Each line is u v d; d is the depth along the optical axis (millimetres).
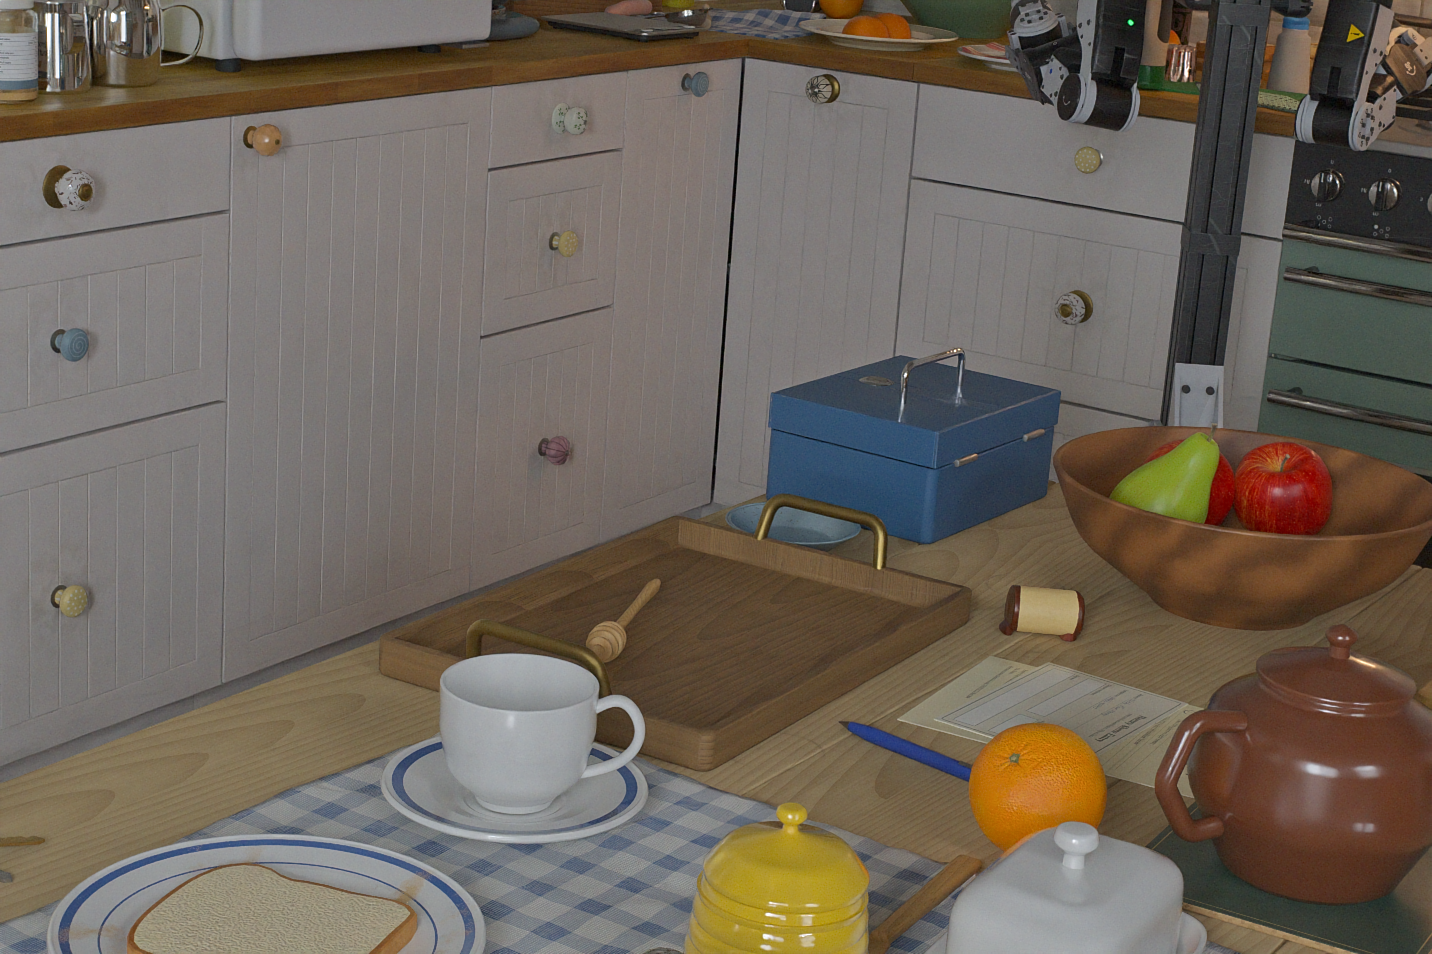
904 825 1446
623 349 3824
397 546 3461
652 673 1635
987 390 2072
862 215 3872
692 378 4006
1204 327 3146
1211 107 3071
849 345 3931
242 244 3078
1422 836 1344
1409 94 3123
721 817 1431
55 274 2835
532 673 1443
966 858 1385
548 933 1279
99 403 2933
